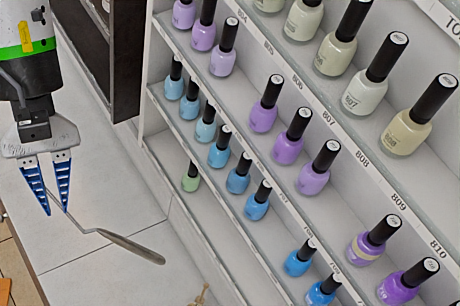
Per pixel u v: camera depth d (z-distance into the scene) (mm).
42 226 1171
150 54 767
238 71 660
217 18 664
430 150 442
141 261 1132
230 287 997
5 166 1240
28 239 1157
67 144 726
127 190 1209
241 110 633
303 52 491
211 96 640
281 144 572
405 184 428
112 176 1226
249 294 819
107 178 1223
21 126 644
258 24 507
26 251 1145
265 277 831
